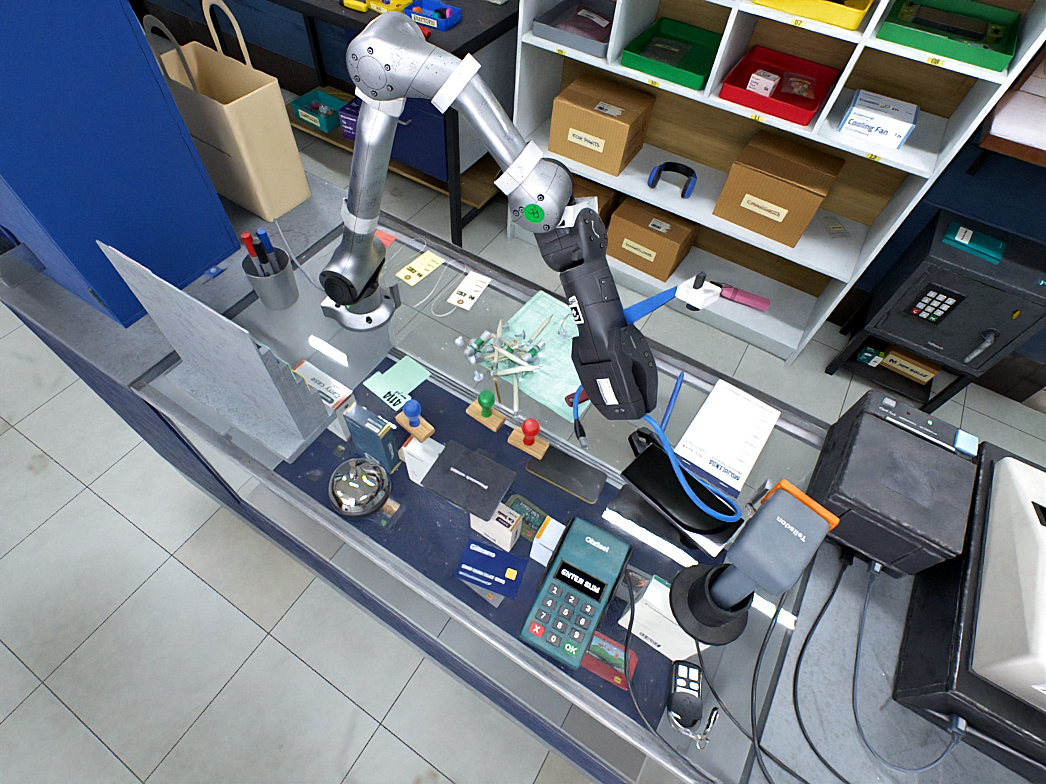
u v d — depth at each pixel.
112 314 0.885
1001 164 1.624
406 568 0.712
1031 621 0.527
